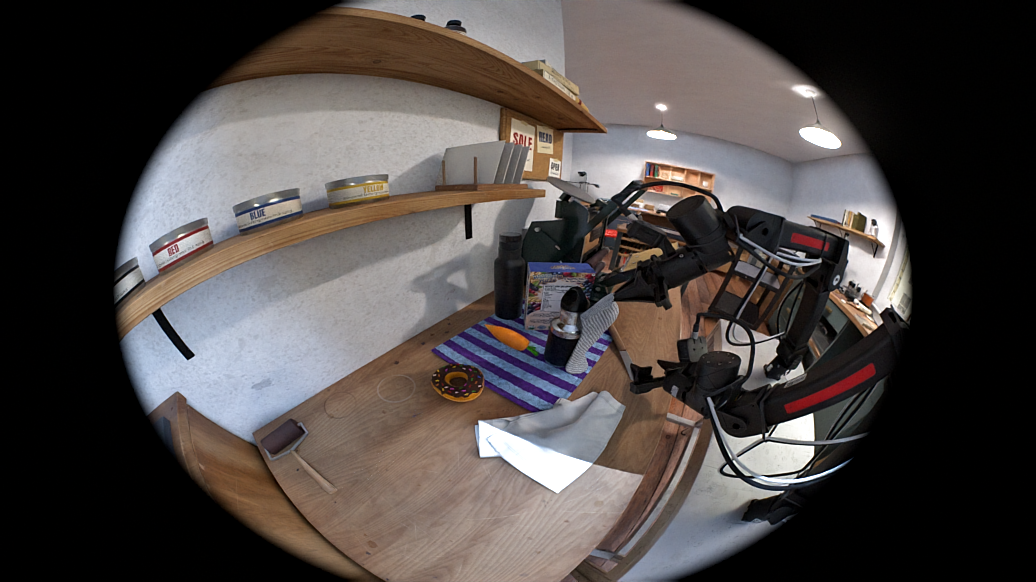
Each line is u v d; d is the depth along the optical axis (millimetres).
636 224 262
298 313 299
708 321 1807
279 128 141
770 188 1947
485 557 93
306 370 326
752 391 183
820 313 198
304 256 282
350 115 217
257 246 123
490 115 444
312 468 185
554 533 140
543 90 328
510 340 503
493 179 358
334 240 318
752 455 168
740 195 2376
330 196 220
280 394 273
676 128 2287
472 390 378
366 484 193
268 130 129
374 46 93
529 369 469
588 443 296
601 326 404
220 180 111
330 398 345
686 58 484
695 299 2207
